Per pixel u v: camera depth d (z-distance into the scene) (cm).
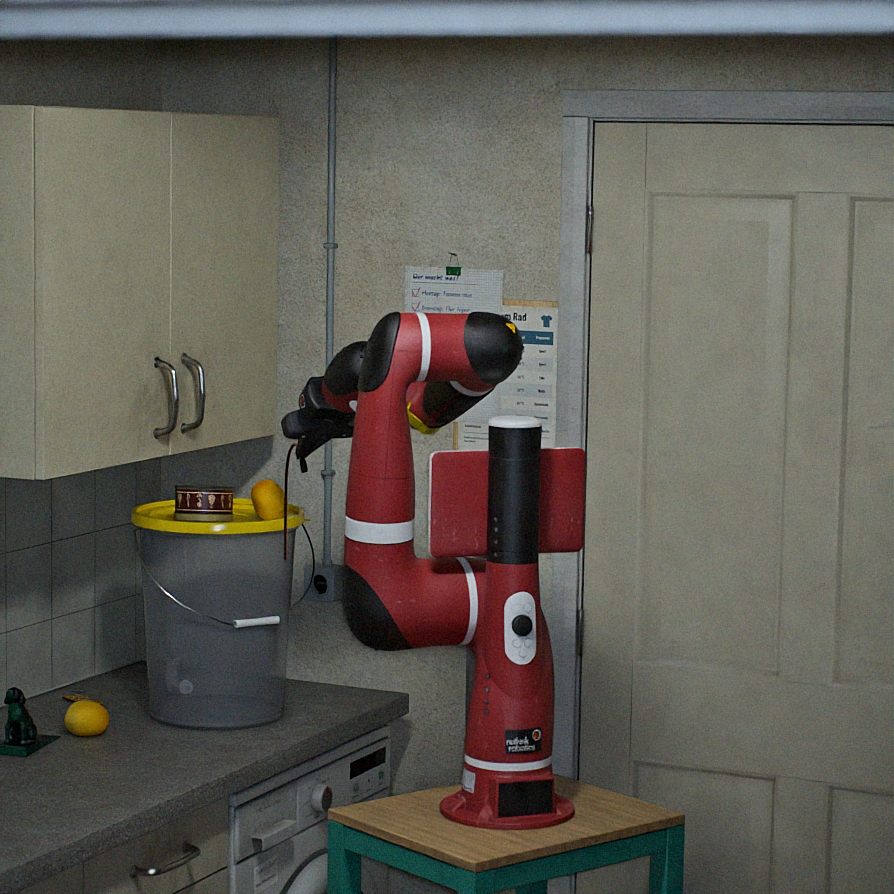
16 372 402.6
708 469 447.5
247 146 456.4
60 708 452.0
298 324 481.2
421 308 468.0
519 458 361.4
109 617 484.0
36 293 399.4
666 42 442.1
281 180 479.6
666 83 442.9
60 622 468.2
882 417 432.2
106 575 482.0
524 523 362.9
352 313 475.7
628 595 456.5
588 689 462.0
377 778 465.4
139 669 487.2
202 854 409.0
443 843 353.9
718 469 446.6
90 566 476.5
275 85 478.0
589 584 459.7
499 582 364.0
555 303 456.0
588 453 457.1
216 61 483.3
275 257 469.0
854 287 432.9
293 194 478.7
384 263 471.6
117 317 419.5
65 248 403.7
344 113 472.1
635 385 451.6
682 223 444.9
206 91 485.0
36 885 364.2
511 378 461.5
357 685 483.6
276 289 470.2
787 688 444.7
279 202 480.3
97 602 479.6
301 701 461.3
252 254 460.8
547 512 369.9
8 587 451.7
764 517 443.9
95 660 480.4
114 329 418.9
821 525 438.8
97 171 410.9
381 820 365.5
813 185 433.1
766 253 438.5
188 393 442.8
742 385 443.0
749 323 441.2
